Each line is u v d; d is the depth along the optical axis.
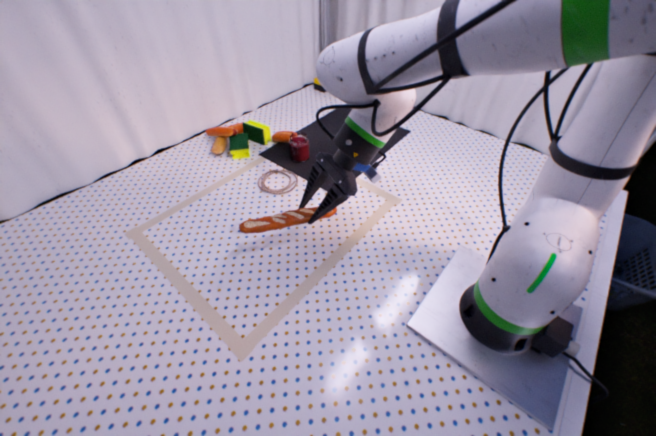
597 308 0.675
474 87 1.163
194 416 0.520
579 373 0.578
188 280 0.714
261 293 0.692
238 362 0.584
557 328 0.556
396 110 0.606
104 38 0.845
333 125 1.236
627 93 0.430
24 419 0.515
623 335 1.522
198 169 1.024
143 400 0.537
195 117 1.155
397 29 0.430
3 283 0.703
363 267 0.746
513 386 0.547
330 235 0.819
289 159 1.063
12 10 0.693
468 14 0.349
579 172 0.510
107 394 0.543
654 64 0.397
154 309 0.660
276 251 0.779
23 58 0.740
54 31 0.759
